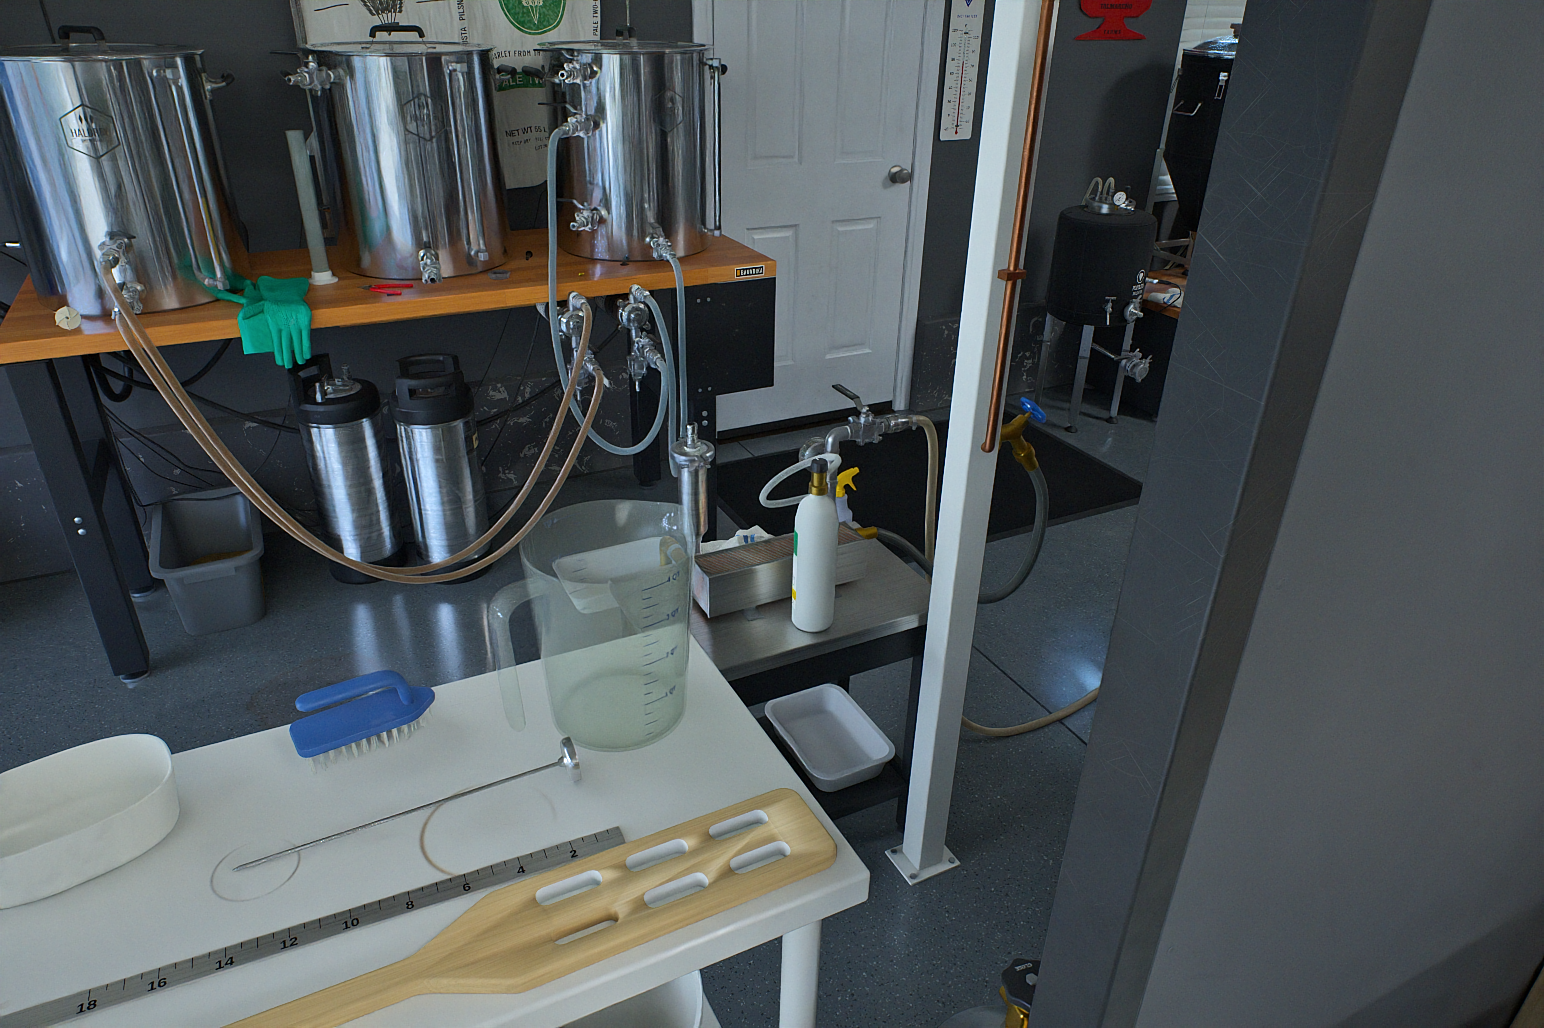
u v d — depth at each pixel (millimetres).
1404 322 510
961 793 2218
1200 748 600
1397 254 484
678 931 855
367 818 963
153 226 2206
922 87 3615
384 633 2720
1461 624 692
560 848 930
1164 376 4031
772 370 2952
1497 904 1005
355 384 2795
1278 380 482
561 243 2840
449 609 2828
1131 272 3719
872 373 4077
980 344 1503
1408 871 852
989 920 1918
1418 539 613
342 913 862
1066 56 3847
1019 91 1340
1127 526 3329
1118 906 659
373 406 2760
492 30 2908
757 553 1795
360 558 2893
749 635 1730
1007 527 3296
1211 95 3722
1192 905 691
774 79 3370
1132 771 621
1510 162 493
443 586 2933
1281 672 607
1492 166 488
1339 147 432
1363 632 633
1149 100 4117
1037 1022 774
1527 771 878
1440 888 907
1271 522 531
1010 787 2237
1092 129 4050
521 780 1012
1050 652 2692
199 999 791
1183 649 564
